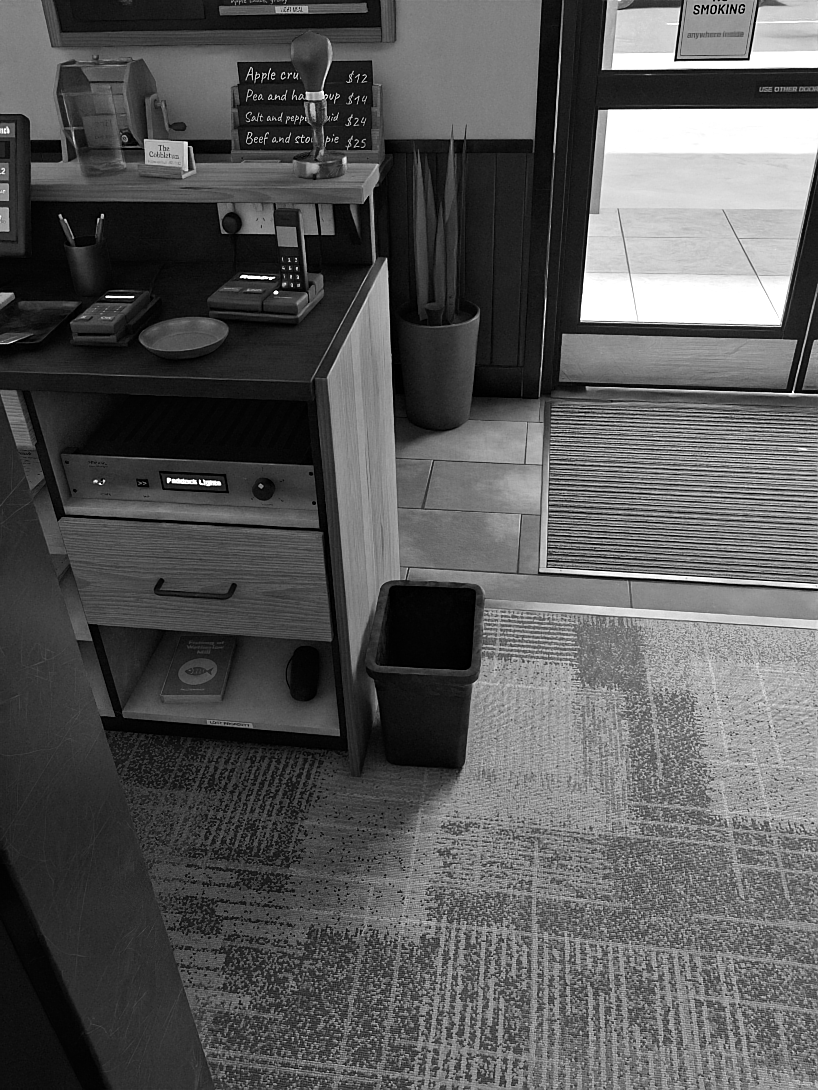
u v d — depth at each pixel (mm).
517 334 3282
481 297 3223
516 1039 1484
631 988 1548
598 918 1657
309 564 1632
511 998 1540
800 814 1832
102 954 557
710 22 2744
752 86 2811
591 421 3236
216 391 1437
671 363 3351
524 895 1699
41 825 476
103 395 1788
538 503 2812
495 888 1713
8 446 426
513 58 2783
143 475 1630
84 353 1519
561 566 2530
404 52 2815
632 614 2357
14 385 1483
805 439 3082
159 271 1842
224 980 1580
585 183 3039
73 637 499
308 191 1679
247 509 1631
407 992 1554
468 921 1659
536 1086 1424
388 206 3088
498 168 2971
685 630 2303
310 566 1634
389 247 3123
